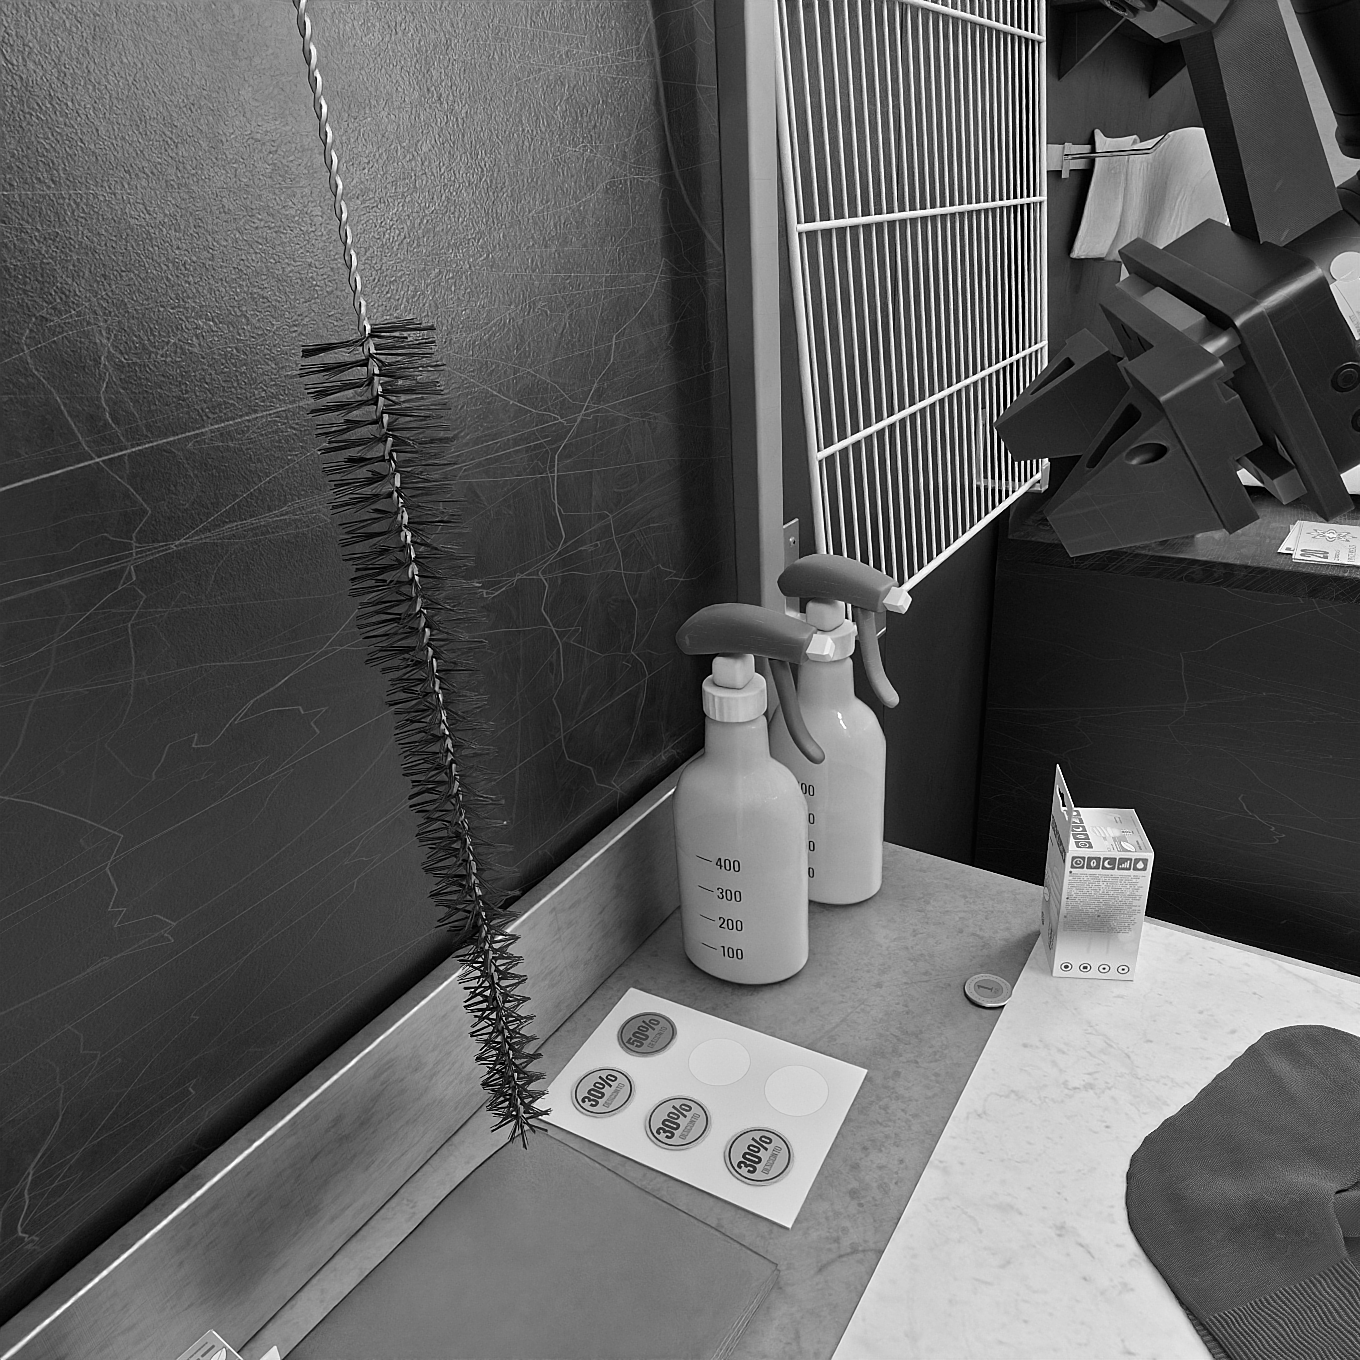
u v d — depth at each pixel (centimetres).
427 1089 50.7
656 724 66.1
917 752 112.9
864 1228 47.0
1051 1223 46.6
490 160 45.6
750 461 63.1
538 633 54.4
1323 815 113.4
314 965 45.6
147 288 34.1
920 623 105.9
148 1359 39.7
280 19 36.2
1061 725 126.2
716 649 55.2
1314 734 110.7
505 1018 43.1
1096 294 135.1
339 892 46.0
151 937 38.6
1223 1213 45.7
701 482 65.3
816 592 61.5
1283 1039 55.3
